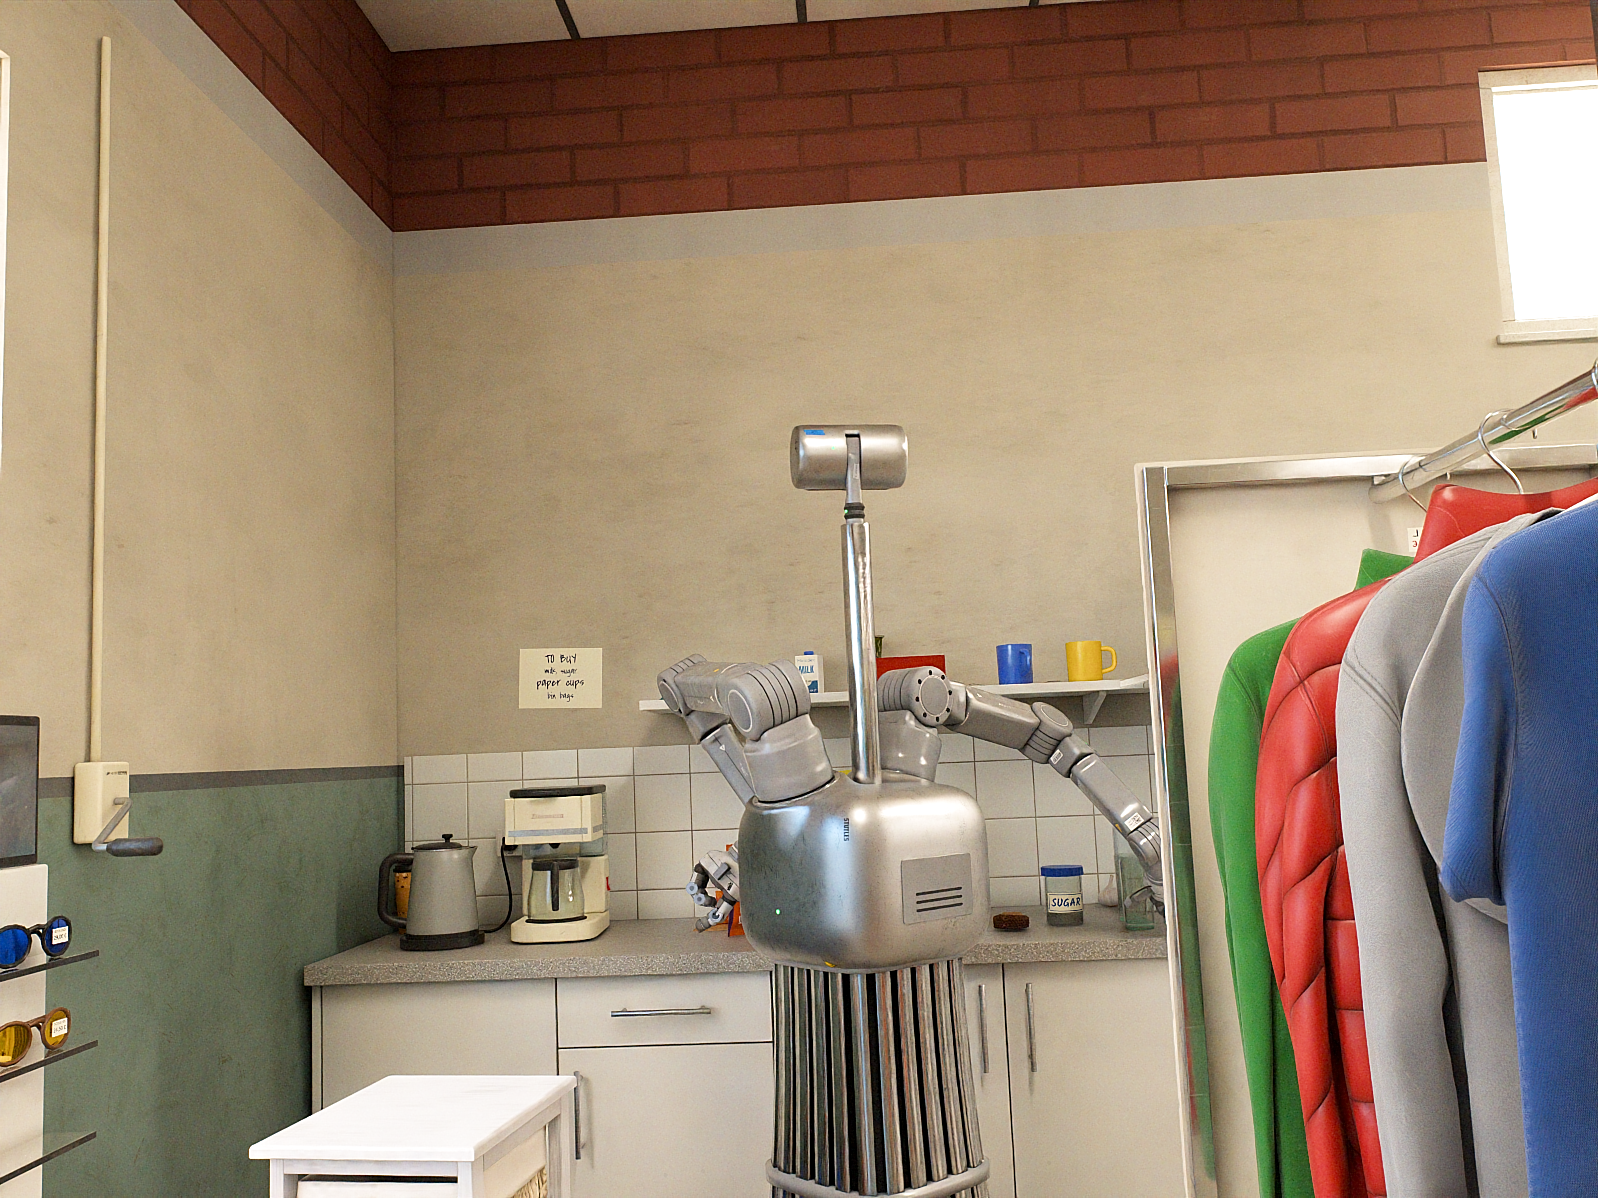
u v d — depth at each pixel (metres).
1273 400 3.335
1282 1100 1.364
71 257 2.076
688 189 3.487
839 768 3.297
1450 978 1.025
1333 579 1.587
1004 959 2.648
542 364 3.461
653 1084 2.703
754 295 3.446
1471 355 3.317
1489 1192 0.975
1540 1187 0.808
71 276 2.073
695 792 3.312
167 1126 2.231
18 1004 1.475
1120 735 3.264
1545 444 1.589
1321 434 3.319
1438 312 3.334
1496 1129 0.974
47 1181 1.910
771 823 2.226
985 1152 2.650
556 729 3.358
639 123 3.514
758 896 2.265
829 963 2.161
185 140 2.449
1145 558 1.603
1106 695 3.284
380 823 3.240
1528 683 0.851
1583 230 3.403
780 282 3.445
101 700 2.099
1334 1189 1.163
